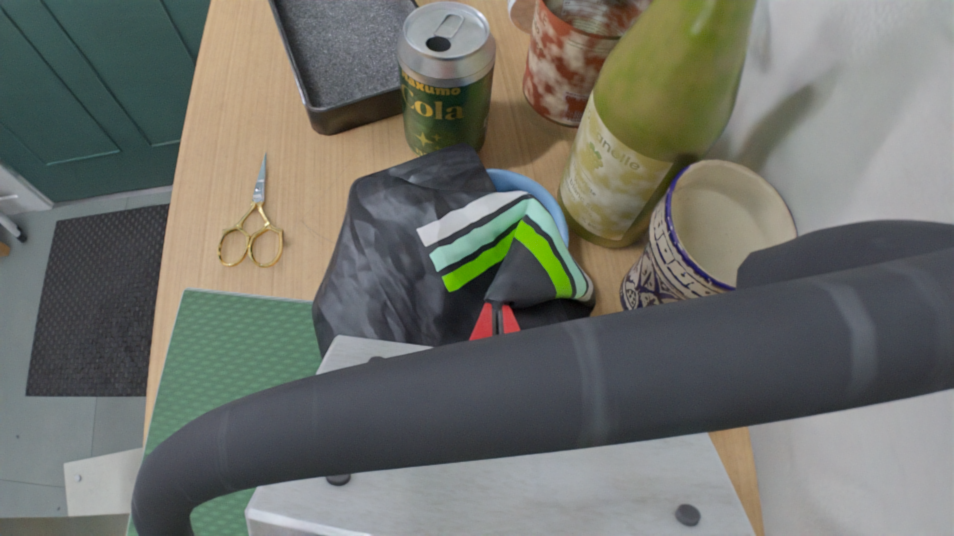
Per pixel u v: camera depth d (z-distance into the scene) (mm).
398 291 293
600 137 275
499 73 436
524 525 102
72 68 1064
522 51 444
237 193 423
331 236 395
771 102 268
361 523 104
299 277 385
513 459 121
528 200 276
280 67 475
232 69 484
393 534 101
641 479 112
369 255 296
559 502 107
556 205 328
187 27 991
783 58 249
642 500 106
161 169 1474
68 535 840
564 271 252
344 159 421
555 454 122
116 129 1286
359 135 429
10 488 1254
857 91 196
